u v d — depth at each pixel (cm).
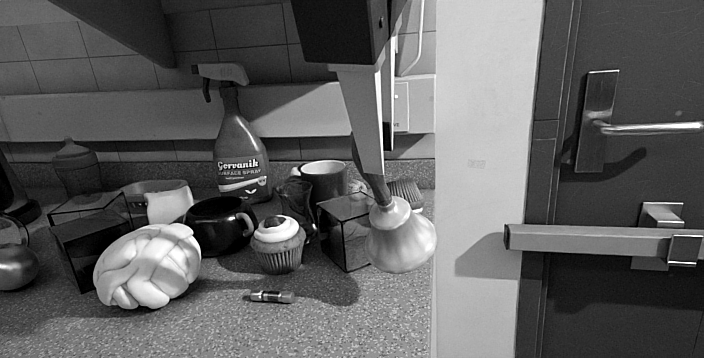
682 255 68.8
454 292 88.1
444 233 83.6
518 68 69.7
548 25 66.2
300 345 41.2
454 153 77.2
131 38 71.6
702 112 68.9
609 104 70.7
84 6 62.7
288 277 53.3
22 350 44.7
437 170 79.2
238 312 47.2
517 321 86.9
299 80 78.3
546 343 90.8
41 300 53.6
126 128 85.8
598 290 83.8
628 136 72.5
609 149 73.9
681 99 68.9
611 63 69.1
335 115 74.5
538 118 71.4
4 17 88.8
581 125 72.9
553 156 73.1
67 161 82.2
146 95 81.9
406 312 44.7
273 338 42.6
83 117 87.2
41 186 101.6
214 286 52.8
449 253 85.0
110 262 45.9
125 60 85.2
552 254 83.2
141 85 86.5
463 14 68.6
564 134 74.6
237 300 49.5
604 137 72.7
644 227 77.0
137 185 83.7
